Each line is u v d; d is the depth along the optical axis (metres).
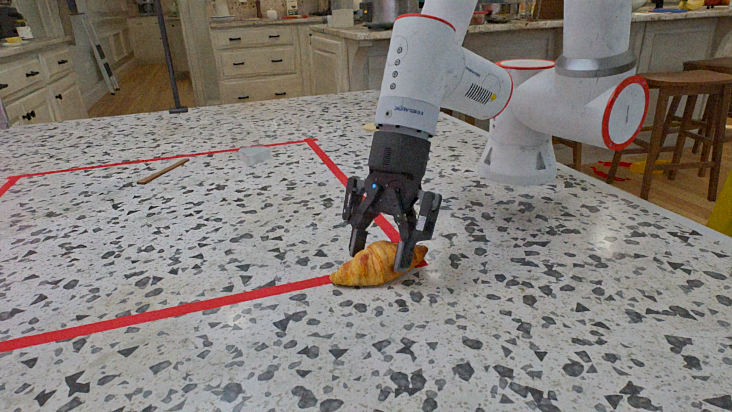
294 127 1.339
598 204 0.777
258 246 0.691
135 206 0.850
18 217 0.826
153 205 0.851
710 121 2.671
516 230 0.704
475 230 0.709
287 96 4.317
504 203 0.796
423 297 0.557
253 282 0.602
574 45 0.695
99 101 5.909
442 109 2.159
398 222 0.567
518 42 2.606
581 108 0.717
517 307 0.532
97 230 0.763
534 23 2.278
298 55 4.233
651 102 3.052
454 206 0.793
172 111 1.576
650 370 0.436
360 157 1.060
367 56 2.372
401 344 0.483
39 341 0.510
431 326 0.507
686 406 0.397
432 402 0.412
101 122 1.503
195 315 0.542
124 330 0.522
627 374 0.433
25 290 0.606
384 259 0.576
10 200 0.903
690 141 3.272
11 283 0.623
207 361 0.471
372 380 0.439
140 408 0.419
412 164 0.563
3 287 0.615
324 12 4.469
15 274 0.645
